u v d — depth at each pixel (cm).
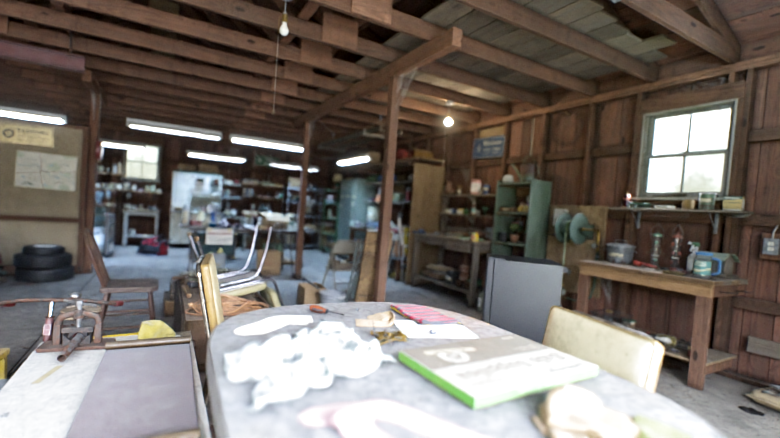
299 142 895.9
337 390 82.4
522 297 304.5
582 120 445.2
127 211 824.4
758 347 300.3
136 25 681.2
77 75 501.9
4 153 486.5
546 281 299.8
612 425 73.0
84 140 522.6
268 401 75.7
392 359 101.7
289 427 67.4
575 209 438.7
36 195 503.9
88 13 600.0
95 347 170.2
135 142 864.7
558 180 472.0
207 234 552.9
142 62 432.2
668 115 370.1
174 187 878.6
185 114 726.5
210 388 87.4
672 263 362.8
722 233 330.8
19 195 495.9
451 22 318.1
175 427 114.5
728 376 316.6
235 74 479.1
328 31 341.5
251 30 600.0
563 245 449.6
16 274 464.9
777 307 296.7
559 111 471.1
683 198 345.2
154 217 891.8
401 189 781.1
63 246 495.4
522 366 95.7
